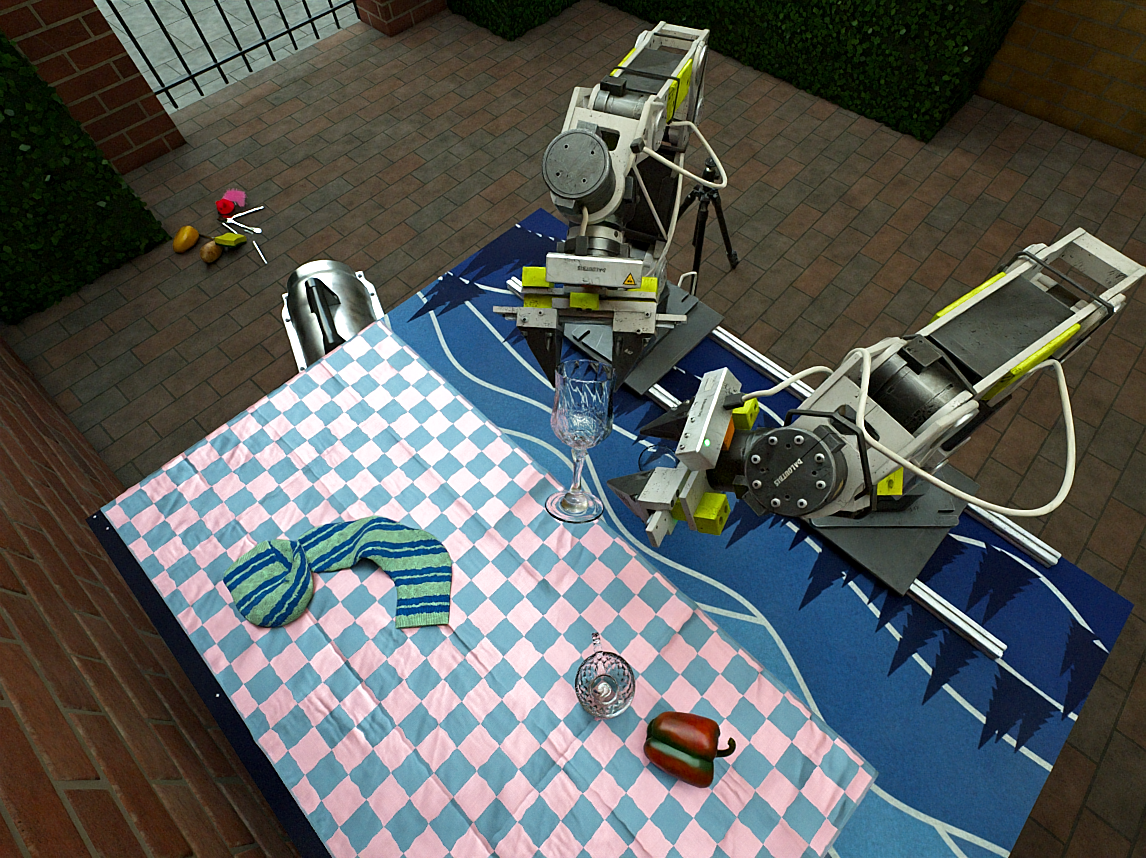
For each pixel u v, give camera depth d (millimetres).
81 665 837
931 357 442
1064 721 779
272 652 831
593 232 604
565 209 543
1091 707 1458
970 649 823
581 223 584
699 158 2519
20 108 1792
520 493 942
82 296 2165
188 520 931
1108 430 1838
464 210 2375
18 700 681
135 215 2179
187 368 1999
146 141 2492
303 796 746
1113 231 2265
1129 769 1394
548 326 623
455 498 943
